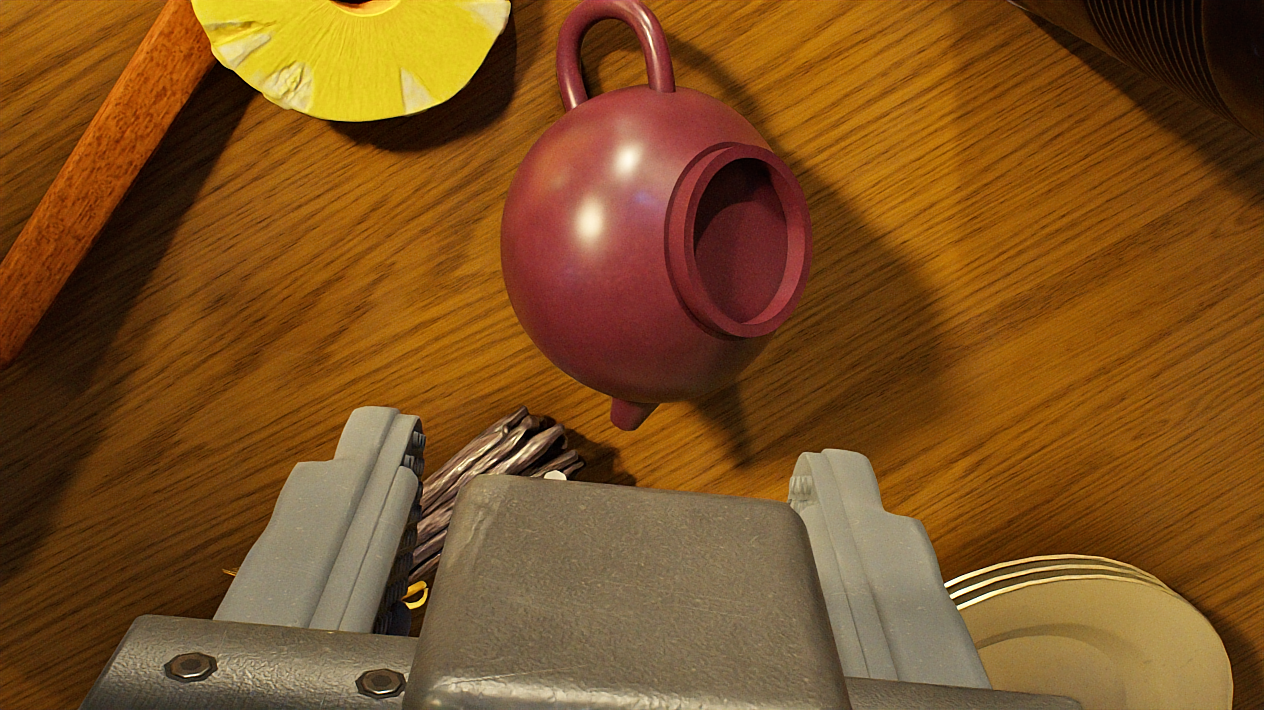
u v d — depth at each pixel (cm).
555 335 36.6
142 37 37.1
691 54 41.0
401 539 18.1
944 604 17.2
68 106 37.5
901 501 51.8
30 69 36.8
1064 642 55.2
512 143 41.1
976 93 44.0
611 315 35.4
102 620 46.0
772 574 11.1
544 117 40.9
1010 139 45.1
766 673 9.8
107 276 40.2
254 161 39.5
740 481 49.5
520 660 9.6
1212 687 56.7
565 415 46.3
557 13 39.4
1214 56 30.1
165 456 43.5
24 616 45.2
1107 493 54.2
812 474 20.5
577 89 39.6
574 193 35.2
